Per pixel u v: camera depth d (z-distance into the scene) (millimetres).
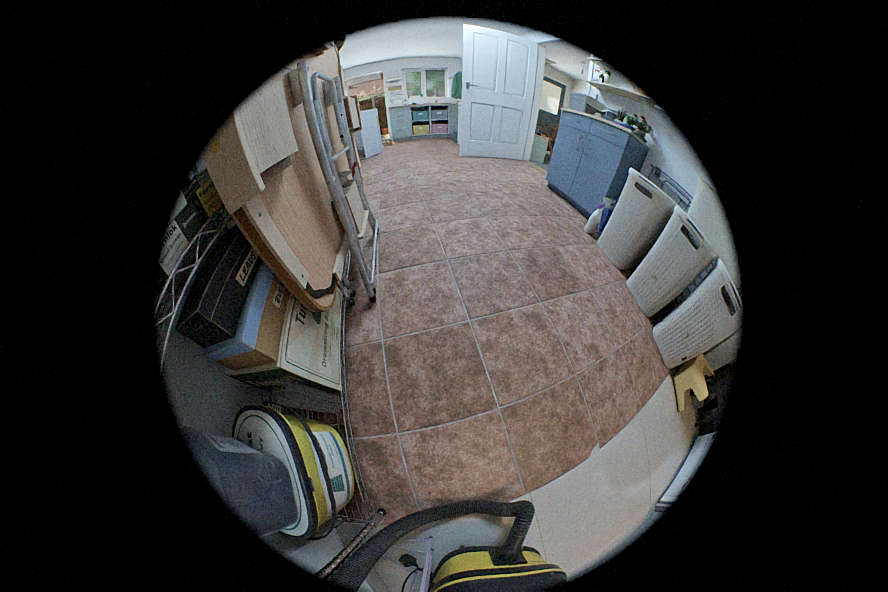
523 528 218
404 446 462
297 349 305
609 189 824
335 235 501
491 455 447
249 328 182
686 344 387
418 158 1891
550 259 869
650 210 491
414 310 706
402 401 536
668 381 481
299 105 157
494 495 374
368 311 703
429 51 1082
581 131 739
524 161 2008
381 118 4491
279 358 244
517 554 161
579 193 1104
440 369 592
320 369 376
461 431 490
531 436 470
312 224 357
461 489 391
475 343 638
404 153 2138
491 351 623
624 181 744
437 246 896
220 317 132
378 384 561
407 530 231
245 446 131
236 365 204
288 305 302
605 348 612
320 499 170
